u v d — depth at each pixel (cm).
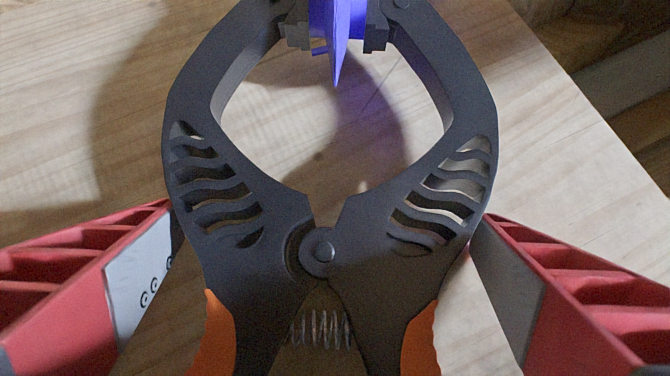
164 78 16.0
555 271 9.2
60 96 15.6
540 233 11.4
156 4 17.2
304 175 14.6
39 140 15.0
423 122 15.5
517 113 15.7
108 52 16.4
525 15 37.6
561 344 8.1
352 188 14.5
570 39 39.6
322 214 14.2
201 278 13.3
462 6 17.5
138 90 15.8
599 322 7.3
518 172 14.8
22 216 14.0
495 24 17.2
